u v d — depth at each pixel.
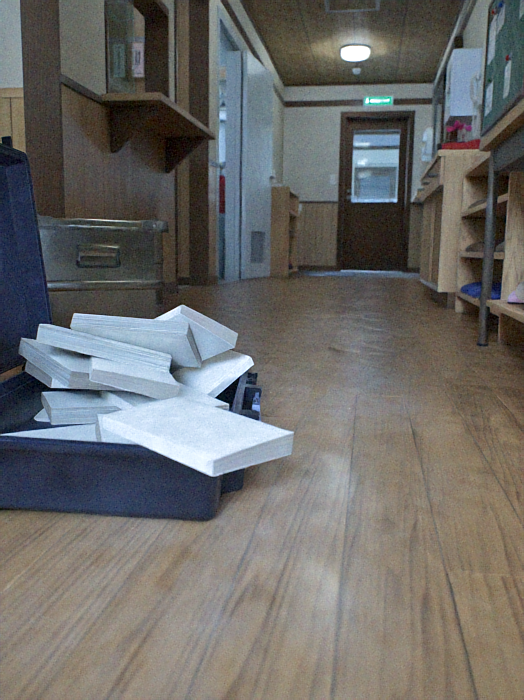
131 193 3.195
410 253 8.442
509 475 0.816
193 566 0.570
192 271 4.757
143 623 0.482
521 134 1.509
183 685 0.414
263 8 5.762
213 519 0.669
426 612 0.502
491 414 1.123
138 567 0.567
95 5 2.705
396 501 0.725
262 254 6.420
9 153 1.012
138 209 3.300
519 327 1.994
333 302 3.487
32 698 0.400
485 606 0.512
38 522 0.655
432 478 0.800
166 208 3.750
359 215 8.699
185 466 0.644
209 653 0.448
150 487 0.649
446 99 4.786
